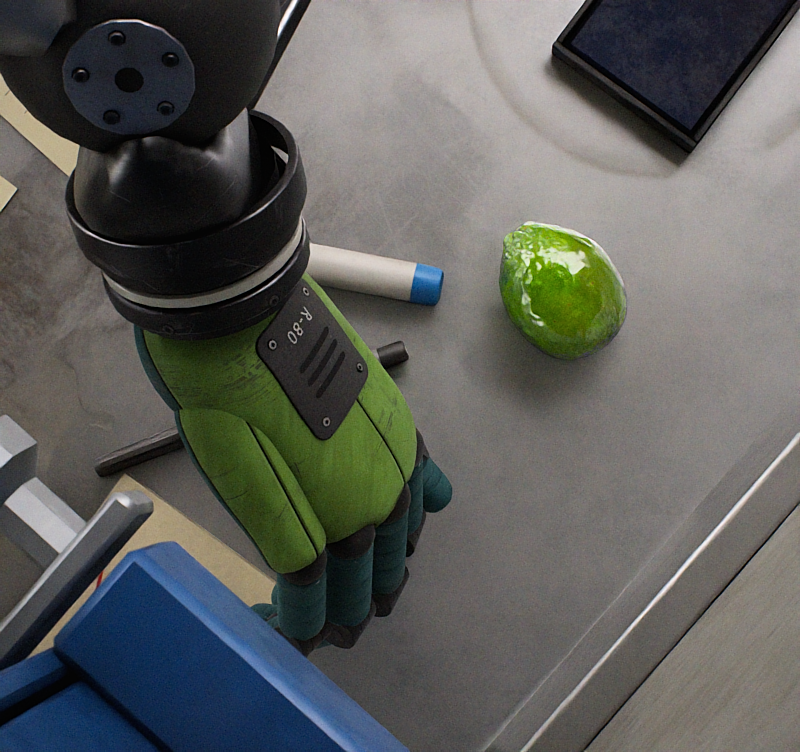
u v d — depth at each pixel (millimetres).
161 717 259
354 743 258
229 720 258
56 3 337
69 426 658
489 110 652
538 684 641
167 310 408
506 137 651
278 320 432
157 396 656
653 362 643
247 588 644
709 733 431
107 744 244
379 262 637
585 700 560
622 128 648
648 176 647
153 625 260
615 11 639
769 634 456
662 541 640
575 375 645
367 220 654
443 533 646
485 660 642
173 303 404
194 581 271
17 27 339
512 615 643
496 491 645
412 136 654
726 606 537
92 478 656
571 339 606
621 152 648
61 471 657
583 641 629
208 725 258
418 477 501
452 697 643
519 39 653
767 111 645
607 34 638
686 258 644
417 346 650
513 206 650
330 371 446
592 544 642
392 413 471
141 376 657
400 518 485
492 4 654
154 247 387
